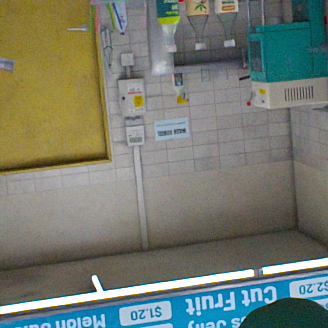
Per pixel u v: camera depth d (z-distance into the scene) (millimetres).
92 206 6368
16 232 6282
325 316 151
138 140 6306
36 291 5688
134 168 6393
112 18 2852
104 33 6166
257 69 5737
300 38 5426
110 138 6327
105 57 6188
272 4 6435
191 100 6410
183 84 6270
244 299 2929
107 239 6423
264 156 6580
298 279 2959
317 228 6271
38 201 6284
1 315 2772
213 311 2913
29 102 6284
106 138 6334
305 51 5444
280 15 6459
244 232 6629
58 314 2808
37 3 6202
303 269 2959
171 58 6338
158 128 6387
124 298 2847
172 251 6390
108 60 6192
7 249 6285
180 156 6450
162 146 6413
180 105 6398
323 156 5975
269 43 5390
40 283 5868
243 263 5893
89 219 6376
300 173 6495
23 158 6329
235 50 6426
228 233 6605
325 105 5822
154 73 6328
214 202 6550
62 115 6343
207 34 6368
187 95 6399
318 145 6046
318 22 5435
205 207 6541
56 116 6336
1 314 2772
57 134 6355
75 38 6288
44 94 6297
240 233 6624
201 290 2880
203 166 6495
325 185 6004
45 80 6285
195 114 6430
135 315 2860
